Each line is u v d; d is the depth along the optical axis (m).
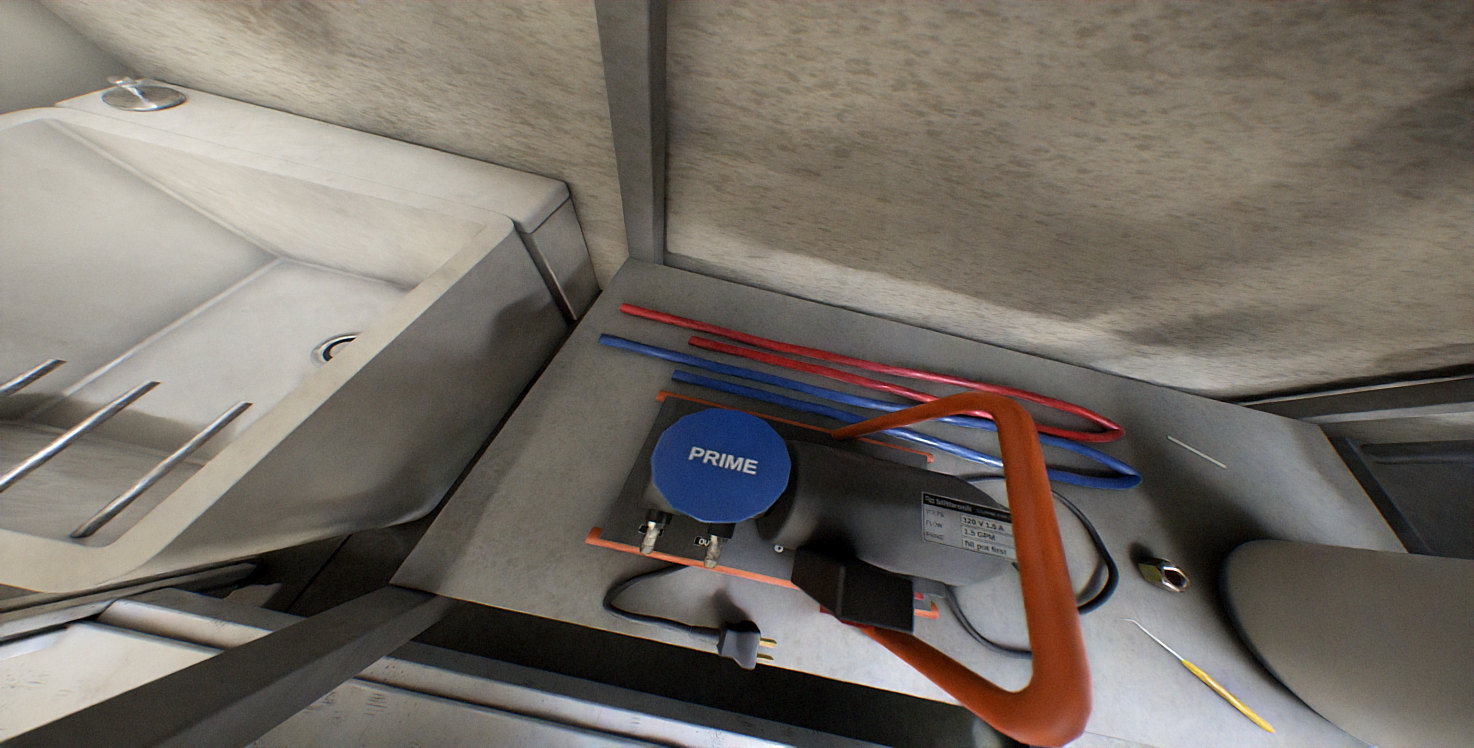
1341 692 0.292
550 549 0.303
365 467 0.333
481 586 0.283
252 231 0.544
